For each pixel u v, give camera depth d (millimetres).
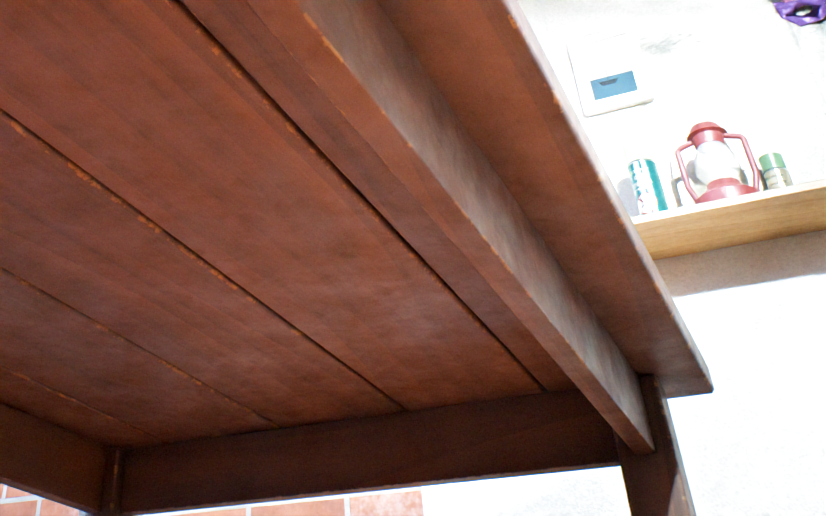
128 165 752
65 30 618
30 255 885
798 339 2060
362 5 556
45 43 629
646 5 2704
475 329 1007
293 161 742
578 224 816
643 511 1028
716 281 2204
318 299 952
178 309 979
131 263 894
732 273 2198
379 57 555
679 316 1022
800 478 1921
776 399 2017
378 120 537
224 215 815
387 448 1215
